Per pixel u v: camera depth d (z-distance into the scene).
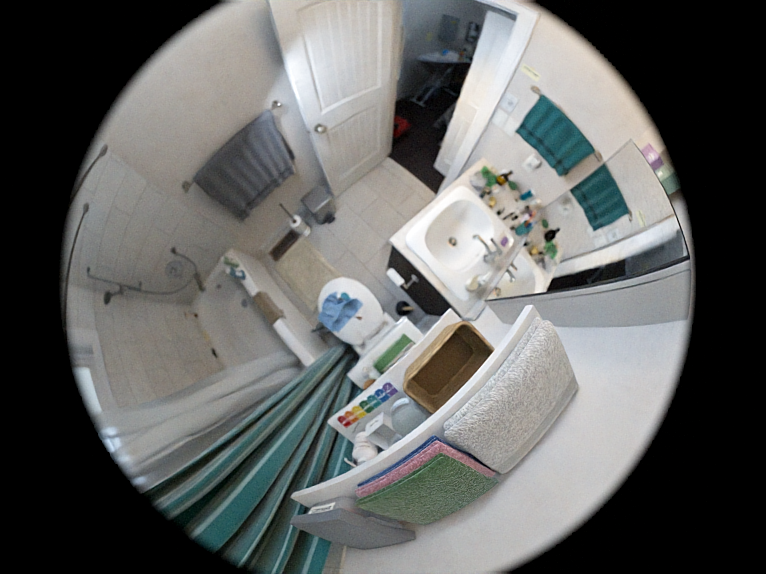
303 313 1.764
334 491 0.183
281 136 0.924
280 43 0.276
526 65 0.245
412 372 0.458
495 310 0.596
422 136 2.060
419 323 1.689
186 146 0.459
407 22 0.669
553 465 0.090
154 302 0.799
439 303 1.135
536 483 0.084
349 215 1.894
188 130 0.394
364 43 0.517
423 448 0.188
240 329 1.627
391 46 0.607
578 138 0.336
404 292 1.792
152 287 0.732
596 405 0.101
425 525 0.128
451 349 0.558
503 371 0.199
